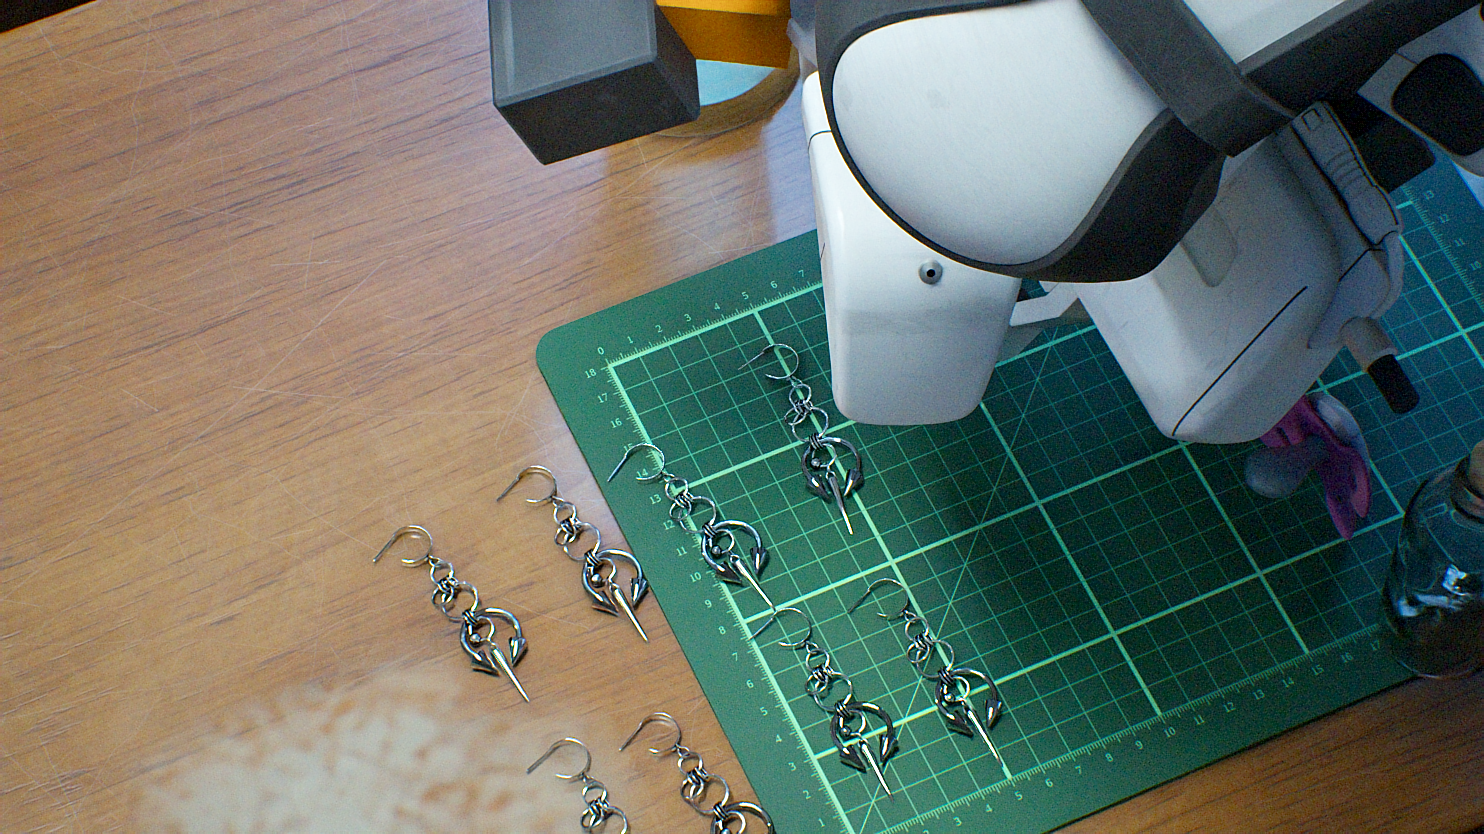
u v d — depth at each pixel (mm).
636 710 1167
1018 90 803
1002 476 1207
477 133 1277
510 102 1003
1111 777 1153
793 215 1260
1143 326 1099
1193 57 769
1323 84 766
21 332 1236
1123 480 1206
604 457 1210
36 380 1227
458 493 1206
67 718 1166
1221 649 1175
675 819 1148
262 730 1164
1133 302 1101
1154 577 1188
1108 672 1171
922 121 821
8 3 1818
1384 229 1059
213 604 1186
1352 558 1192
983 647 1176
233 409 1222
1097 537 1195
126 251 1252
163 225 1258
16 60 1292
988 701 1160
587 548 1196
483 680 1172
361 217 1259
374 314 1240
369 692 1170
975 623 1180
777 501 1202
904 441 1213
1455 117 1073
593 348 1231
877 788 1151
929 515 1199
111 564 1193
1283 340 1070
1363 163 1070
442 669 1174
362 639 1179
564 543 1192
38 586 1189
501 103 1003
